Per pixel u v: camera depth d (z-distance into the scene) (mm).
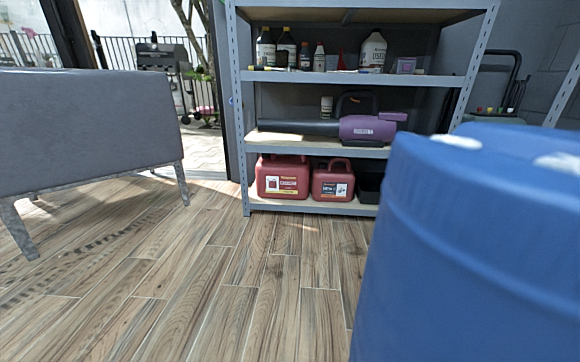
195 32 5518
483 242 192
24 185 857
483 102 1338
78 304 781
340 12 1029
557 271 162
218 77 1408
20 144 815
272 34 1265
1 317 734
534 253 168
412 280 263
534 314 180
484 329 209
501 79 1281
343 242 1106
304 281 891
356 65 1301
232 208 1359
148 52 3020
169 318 745
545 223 160
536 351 188
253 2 860
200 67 3172
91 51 3622
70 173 936
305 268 951
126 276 892
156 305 785
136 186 1586
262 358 647
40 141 846
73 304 780
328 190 1235
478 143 337
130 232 1135
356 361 434
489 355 212
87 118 916
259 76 969
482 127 389
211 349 664
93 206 1341
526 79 1202
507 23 1172
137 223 1203
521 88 1205
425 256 242
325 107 1297
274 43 1183
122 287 846
